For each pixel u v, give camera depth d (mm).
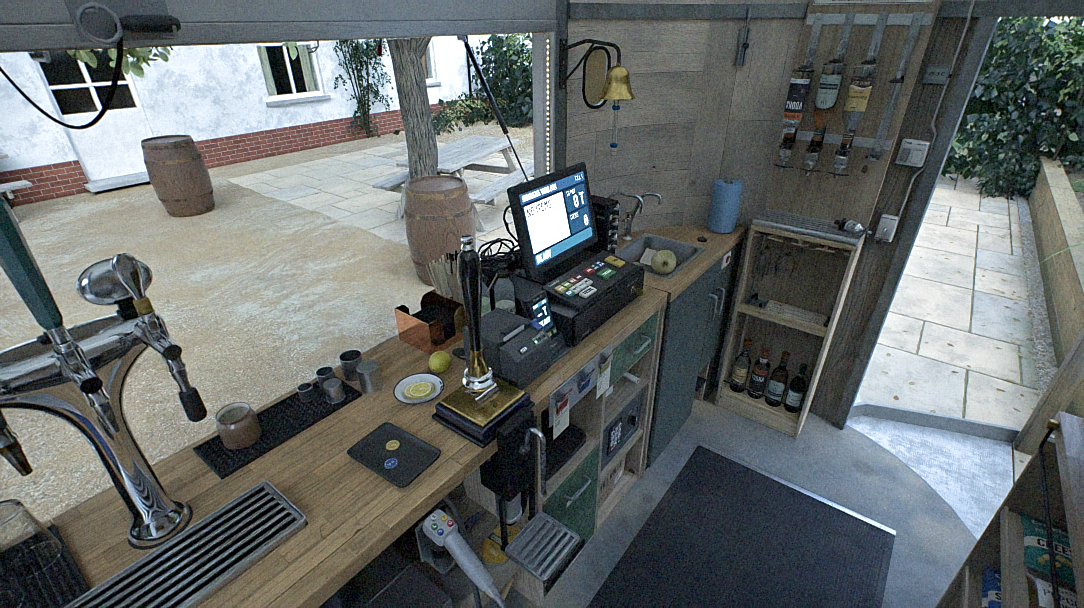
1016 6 1542
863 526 1960
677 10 1844
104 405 697
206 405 3286
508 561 1485
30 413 3225
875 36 1742
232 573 833
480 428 1093
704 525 1966
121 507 967
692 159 2154
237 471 1043
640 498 2080
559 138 1775
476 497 1658
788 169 2081
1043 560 1202
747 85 2014
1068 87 6565
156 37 831
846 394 2345
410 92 4999
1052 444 1245
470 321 1062
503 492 1192
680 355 2015
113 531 922
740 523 1974
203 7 870
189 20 860
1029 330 4024
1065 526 1298
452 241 4458
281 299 4518
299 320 4204
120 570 857
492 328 1277
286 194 7205
